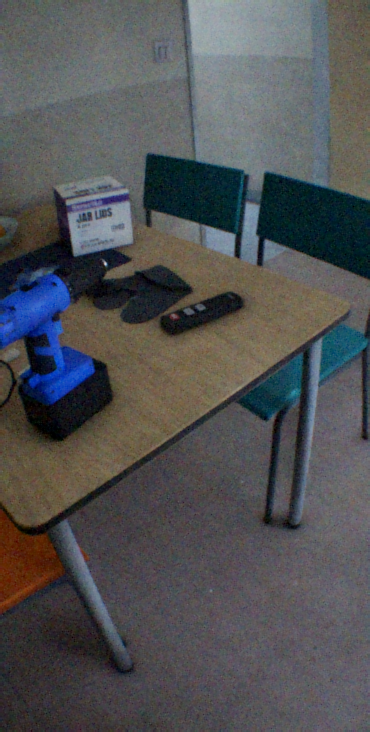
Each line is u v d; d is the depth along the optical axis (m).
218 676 1.121
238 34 2.911
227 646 1.188
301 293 1.081
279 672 1.114
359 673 1.080
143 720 1.033
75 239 1.273
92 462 0.743
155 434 0.781
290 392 1.275
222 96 3.298
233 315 1.030
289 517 1.456
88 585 0.865
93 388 0.801
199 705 1.060
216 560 1.406
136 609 1.293
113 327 1.028
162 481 1.659
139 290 1.121
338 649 1.143
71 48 1.515
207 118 3.505
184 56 1.835
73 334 1.019
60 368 0.761
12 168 1.587
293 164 3.180
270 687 1.083
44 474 0.729
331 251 1.406
